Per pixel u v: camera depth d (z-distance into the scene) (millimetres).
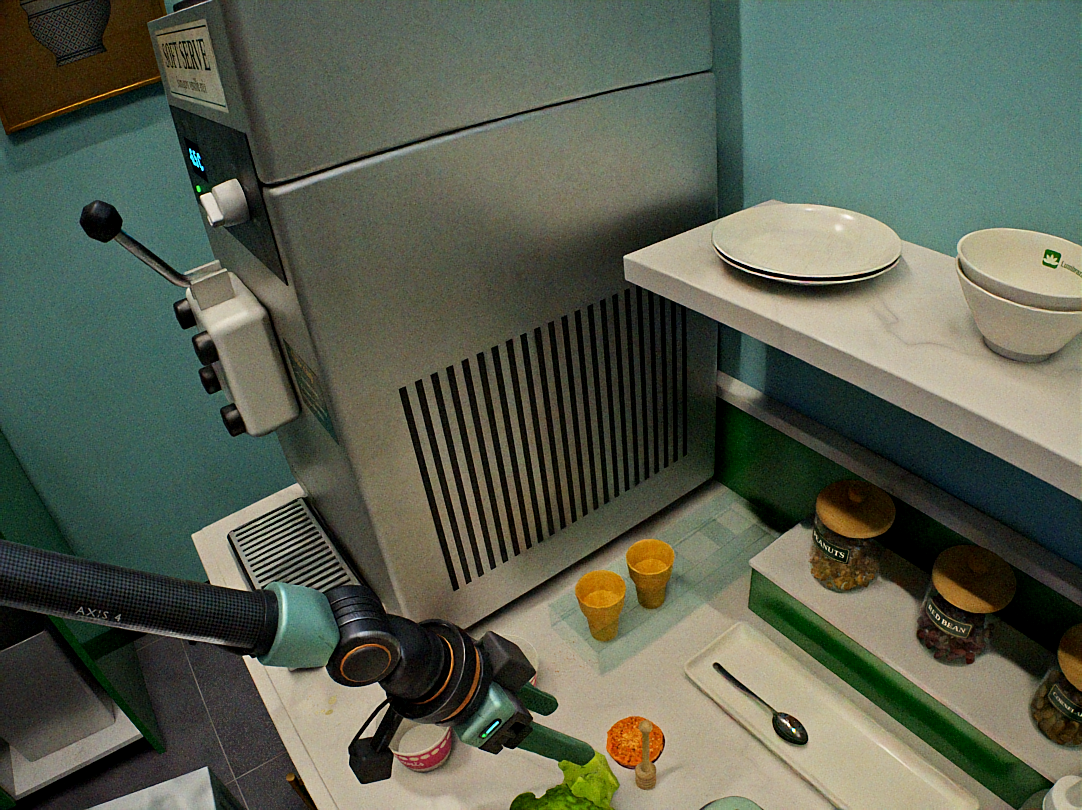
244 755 1677
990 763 588
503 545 800
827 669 754
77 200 1477
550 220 656
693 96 691
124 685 1635
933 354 483
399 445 663
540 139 613
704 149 729
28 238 1441
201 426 1898
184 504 1957
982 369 461
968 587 602
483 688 462
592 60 608
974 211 573
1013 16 465
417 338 627
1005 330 445
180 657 1954
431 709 447
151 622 336
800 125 689
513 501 780
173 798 679
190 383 1832
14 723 1462
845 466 796
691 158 724
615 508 890
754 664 770
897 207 638
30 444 1623
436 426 679
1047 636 643
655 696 759
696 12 648
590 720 744
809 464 859
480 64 551
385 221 564
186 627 348
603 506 874
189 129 692
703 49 672
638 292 759
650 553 852
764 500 959
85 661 1457
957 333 502
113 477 1796
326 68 483
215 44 476
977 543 674
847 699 700
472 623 827
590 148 647
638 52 631
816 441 820
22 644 1400
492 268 642
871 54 587
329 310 568
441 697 448
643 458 881
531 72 579
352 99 505
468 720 461
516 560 823
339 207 536
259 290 688
